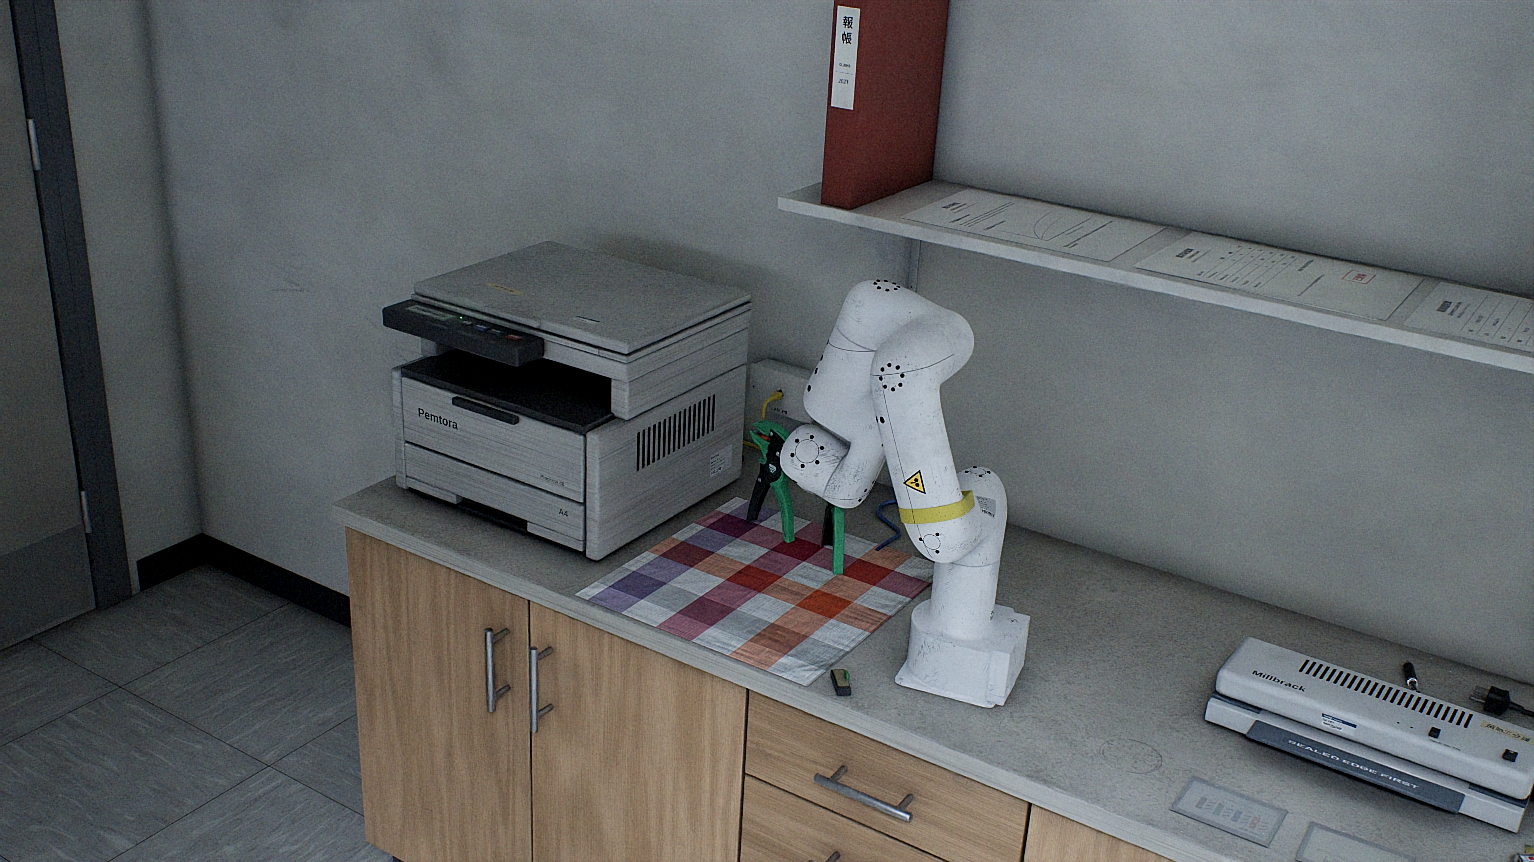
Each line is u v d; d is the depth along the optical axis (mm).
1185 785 1778
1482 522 1989
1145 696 1948
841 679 1927
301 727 3063
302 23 2904
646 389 2175
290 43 2939
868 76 2029
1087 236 2017
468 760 2381
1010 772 1785
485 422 2218
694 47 2432
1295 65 1940
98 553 3385
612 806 2227
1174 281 1856
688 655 2014
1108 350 2203
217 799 2842
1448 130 1866
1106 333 2196
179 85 3160
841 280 2416
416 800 2491
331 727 3068
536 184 2706
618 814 2225
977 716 1888
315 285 3120
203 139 3171
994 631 1927
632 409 2159
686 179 2522
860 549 2276
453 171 2807
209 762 2944
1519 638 2009
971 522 1776
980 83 2183
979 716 1888
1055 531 2344
